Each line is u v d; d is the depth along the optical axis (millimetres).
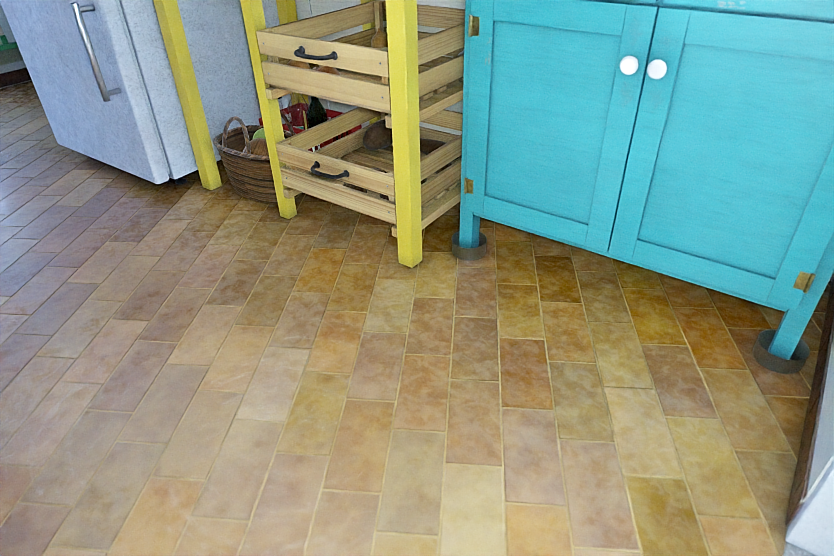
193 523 955
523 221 1411
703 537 914
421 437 1091
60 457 1072
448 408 1151
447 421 1124
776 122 993
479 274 1532
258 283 1523
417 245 1543
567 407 1143
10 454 1079
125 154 1954
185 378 1236
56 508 983
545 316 1380
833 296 1338
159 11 1661
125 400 1187
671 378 1201
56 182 2079
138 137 1841
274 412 1151
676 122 1092
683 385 1184
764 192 1060
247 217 1823
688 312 1379
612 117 1152
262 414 1148
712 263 1179
